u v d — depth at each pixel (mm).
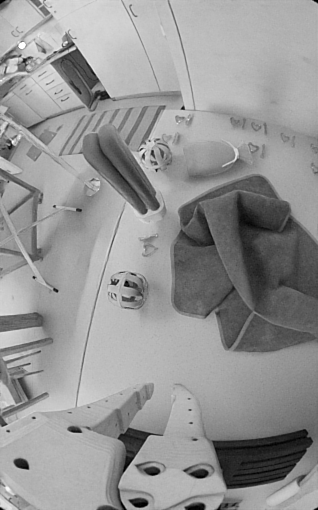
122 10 381
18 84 1042
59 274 1362
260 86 154
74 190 1461
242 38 86
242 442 146
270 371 169
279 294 166
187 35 106
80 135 1597
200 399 185
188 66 162
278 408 152
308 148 191
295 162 196
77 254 1339
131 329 223
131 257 237
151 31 614
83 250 1329
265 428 148
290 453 96
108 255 247
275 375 166
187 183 233
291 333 157
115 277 196
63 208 1397
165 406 194
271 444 125
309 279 172
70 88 1308
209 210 172
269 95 163
